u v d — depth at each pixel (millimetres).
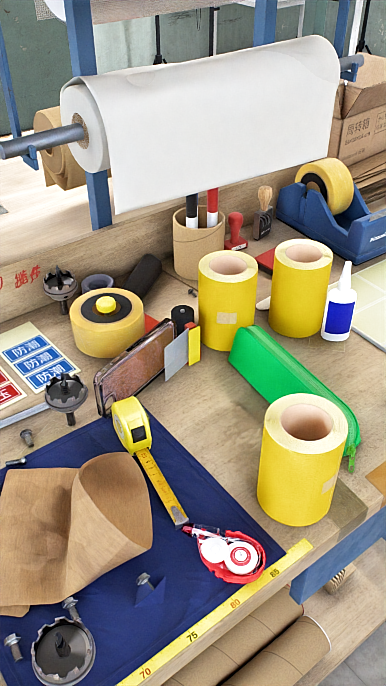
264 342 758
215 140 760
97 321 788
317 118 871
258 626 1104
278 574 575
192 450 694
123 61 3814
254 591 562
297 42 836
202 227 984
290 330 846
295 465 556
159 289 947
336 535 614
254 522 619
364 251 983
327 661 1124
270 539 604
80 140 720
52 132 685
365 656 1285
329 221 1006
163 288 949
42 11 3368
